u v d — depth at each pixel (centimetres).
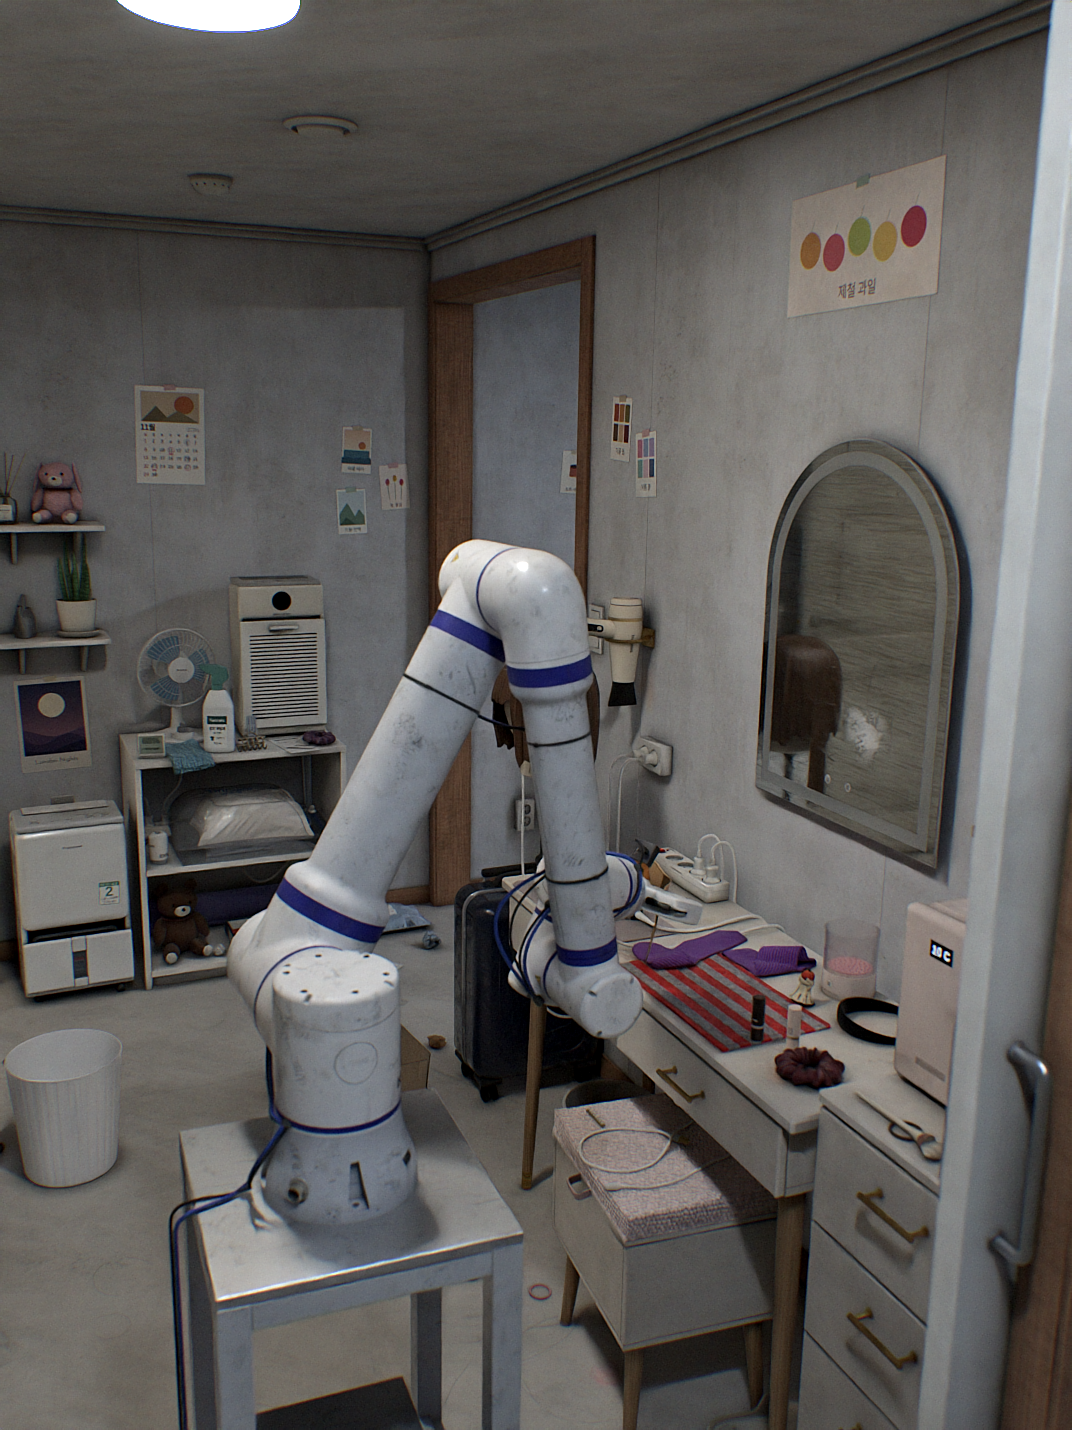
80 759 411.0
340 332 416.0
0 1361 237.2
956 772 211.5
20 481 387.1
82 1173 291.8
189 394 401.2
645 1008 222.1
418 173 312.1
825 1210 180.5
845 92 222.5
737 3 185.2
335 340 415.9
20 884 371.7
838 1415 181.3
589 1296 257.6
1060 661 112.8
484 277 378.7
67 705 405.9
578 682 166.1
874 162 219.0
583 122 257.9
